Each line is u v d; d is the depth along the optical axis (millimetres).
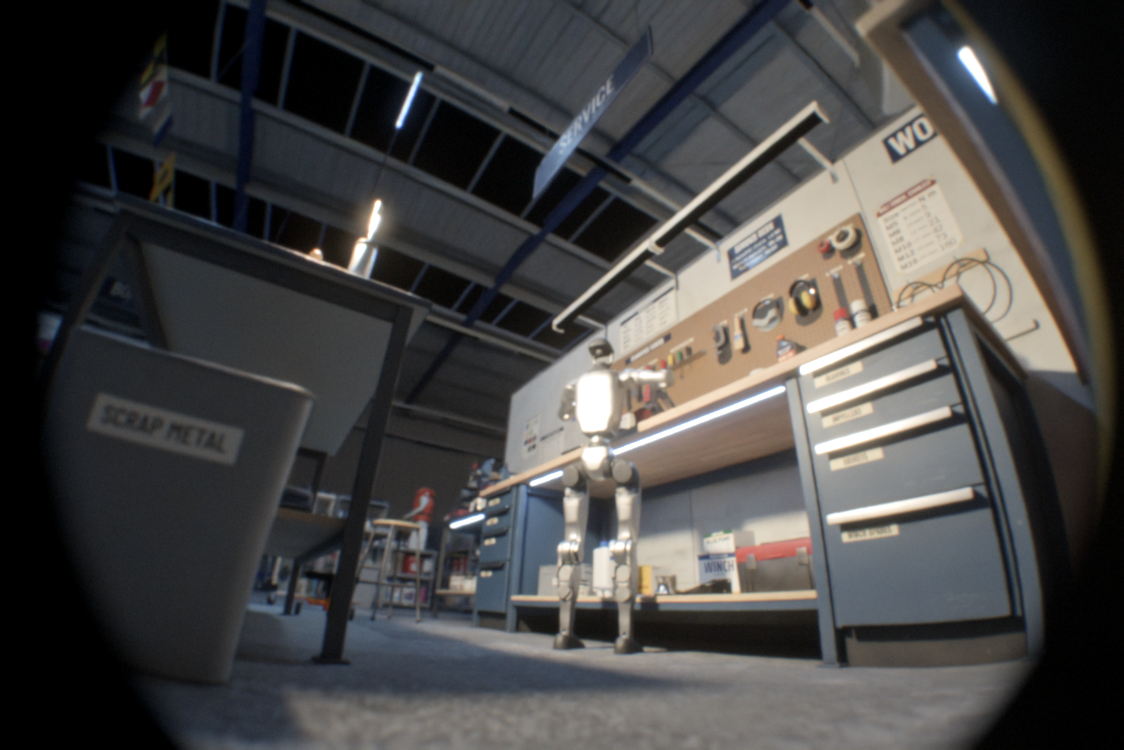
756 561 1659
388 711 549
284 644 1070
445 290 10326
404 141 6936
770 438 2046
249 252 1077
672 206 5390
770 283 2596
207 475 590
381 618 3066
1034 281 875
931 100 570
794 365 1468
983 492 956
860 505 1196
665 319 3346
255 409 649
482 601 2910
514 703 670
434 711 577
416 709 577
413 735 457
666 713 636
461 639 1857
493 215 8490
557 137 4575
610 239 8716
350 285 1194
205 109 6489
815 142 6414
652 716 616
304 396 697
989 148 376
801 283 2412
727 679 981
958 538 974
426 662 1060
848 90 5567
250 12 4763
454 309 10887
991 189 688
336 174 7798
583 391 2073
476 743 450
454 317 11089
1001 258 1622
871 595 1101
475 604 3013
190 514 565
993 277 1579
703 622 2357
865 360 1296
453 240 9217
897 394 1192
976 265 1699
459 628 2678
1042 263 823
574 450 2504
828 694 750
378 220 1478
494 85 6134
